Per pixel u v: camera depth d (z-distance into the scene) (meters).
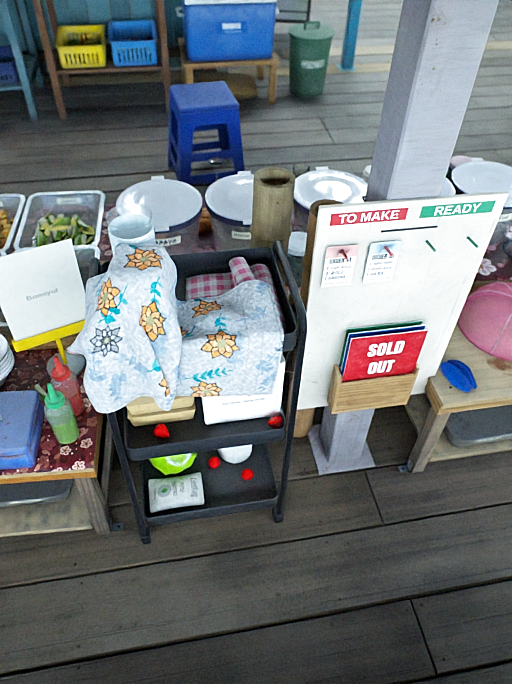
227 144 3.291
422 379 1.632
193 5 3.401
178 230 1.764
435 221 1.209
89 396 1.168
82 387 1.553
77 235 2.007
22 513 1.688
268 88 4.107
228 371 1.172
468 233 1.251
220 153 2.940
